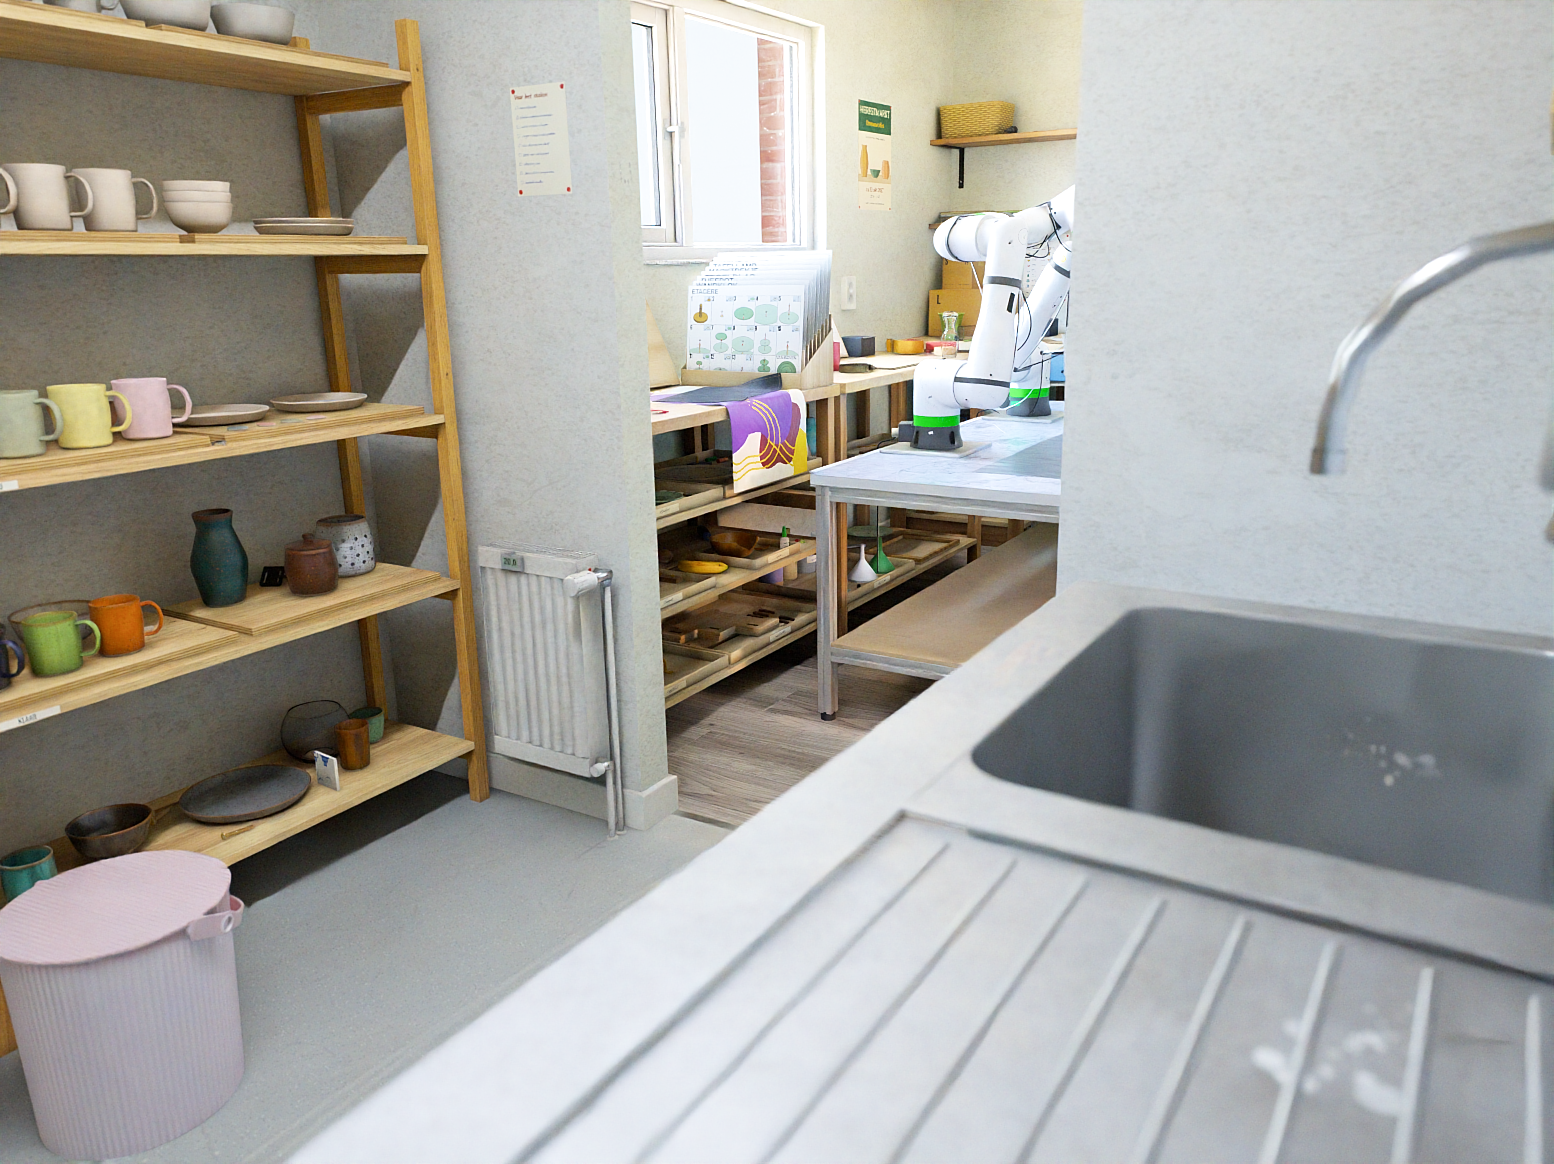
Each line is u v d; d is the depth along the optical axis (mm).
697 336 3703
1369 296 1706
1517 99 1569
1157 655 1248
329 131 2735
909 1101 529
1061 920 667
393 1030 2025
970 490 2925
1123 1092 533
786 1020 586
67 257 2289
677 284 3901
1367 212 1684
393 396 2836
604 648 2658
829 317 3627
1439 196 1636
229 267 2566
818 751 3119
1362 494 1768
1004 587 3764
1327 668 1171
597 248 2414
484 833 2710
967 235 3301
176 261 2467
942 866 730
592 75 2325
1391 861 1174
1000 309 3252
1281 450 1813
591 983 608
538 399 2593
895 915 677
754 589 4155
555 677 2621
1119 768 1237
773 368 3570
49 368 2283
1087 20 1822
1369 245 1692
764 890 692
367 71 2359
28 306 2241
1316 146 1699
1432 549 1736
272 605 2479
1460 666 1110
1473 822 1130
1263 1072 545
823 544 3207
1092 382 1941
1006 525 5195
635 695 2640
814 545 3743
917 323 5473
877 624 3411
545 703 2655
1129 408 1918
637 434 2532
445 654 2950
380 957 2237
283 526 2749
